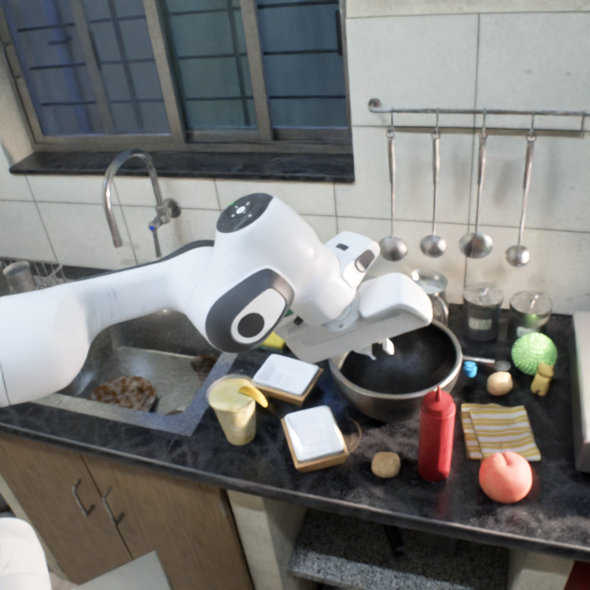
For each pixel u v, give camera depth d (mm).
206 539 1297
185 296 702
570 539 897
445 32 1080
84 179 1582
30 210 1721
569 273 1277
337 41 1315
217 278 654
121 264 1724
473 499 983
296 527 1406
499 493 935
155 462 1136
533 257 1285
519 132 1141
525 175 1115
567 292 1305
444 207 1288
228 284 650
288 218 654
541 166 1165
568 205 1191
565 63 1040
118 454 1164
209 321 652
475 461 1046
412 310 733
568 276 1282
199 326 673
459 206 1275
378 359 1252
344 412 1183
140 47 1436
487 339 1299
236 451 1134
